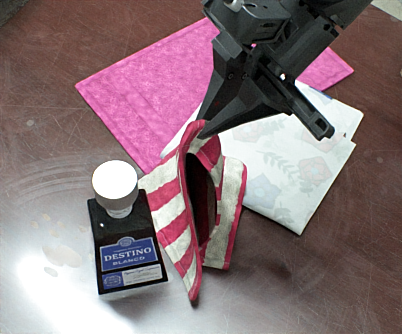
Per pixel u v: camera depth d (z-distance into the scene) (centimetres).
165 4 96.9
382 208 78.4
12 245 74.6
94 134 83.5
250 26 47.9
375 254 74.9
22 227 75.9
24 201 77.9
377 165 81.8
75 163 81.0
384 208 78.4
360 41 93.8
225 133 82.9
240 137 82.6
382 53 92.6
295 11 53.8
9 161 81.0
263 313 70.8
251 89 54.8
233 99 57.3
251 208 77.4
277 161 81.2
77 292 71.7
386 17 96.9
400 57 92.3
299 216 76.8
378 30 95.2
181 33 93.0
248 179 79.7
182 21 94.9
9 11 95.9
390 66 91.2
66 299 71.2
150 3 97.0
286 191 78.9
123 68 89.1
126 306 70.9
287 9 54.3
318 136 54.2
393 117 86.1
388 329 69.8
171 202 77.0
